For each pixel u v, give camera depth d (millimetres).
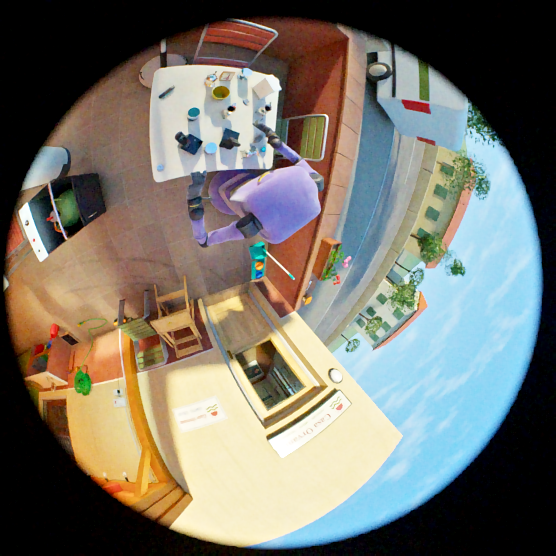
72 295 671
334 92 416
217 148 579
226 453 710
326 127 645
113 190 634
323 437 902
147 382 1070
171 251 1478
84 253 678
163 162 467
